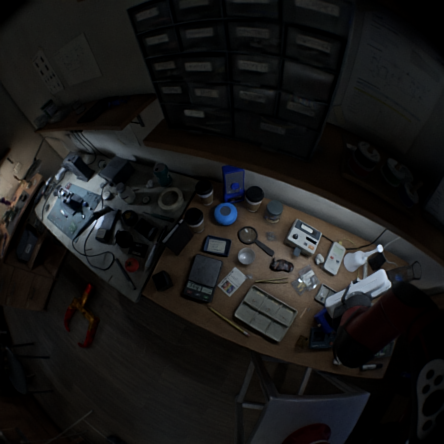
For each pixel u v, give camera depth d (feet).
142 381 3.565
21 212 3.039
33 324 4.316
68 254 5.275
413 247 1.480
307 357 1.554
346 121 0.978
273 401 1.338
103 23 0.677
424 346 0.252
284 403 1.304
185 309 1.942
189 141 1.095
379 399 2.174
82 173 2.832
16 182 3.481
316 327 1.632
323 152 0.957
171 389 3.452
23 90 1.649
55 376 3.491
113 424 2.874
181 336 4.011
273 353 1.640
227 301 1.929
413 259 1.633
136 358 3.840
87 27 0.679
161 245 2.342
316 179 0.885
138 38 0.532
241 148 1.019
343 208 1.829
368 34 0.294
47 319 4.388
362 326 0.702
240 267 2.057
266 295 1.888
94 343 4.039
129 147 2.746
